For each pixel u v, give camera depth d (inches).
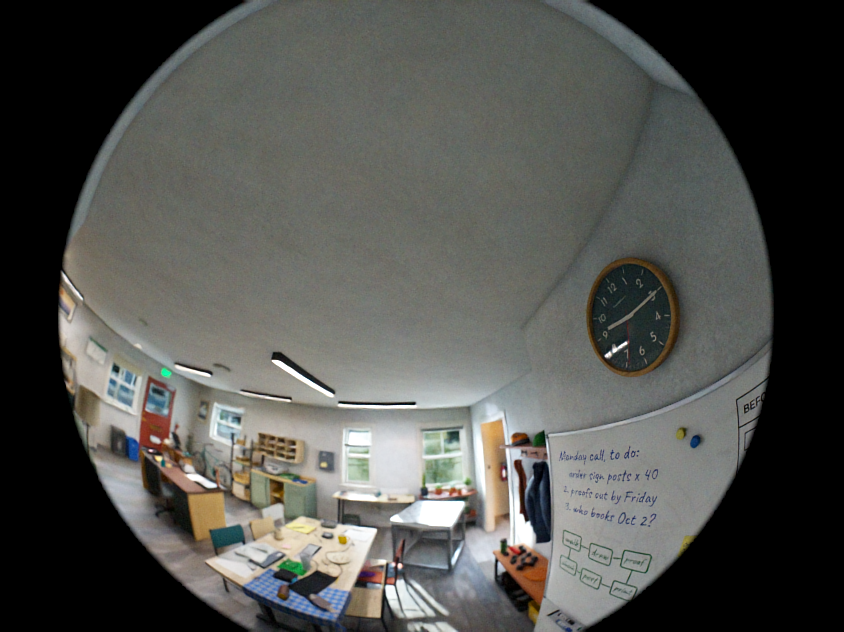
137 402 52.56
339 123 10.88
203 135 7.14
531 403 68.31
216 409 135.46
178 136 5.40
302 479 110.77
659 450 7.40
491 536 73.68
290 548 30.26
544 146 12.04
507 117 10.49
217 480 79.79
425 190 16.76
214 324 34.89
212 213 14.47
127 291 18.39
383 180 15.72
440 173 15.33
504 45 5.04
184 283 22.38
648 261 11.69
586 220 17.99
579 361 23.17
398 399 106.17
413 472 124.87
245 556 15.88
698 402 4.73
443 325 38.01
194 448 103.07
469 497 112.97
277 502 95.21
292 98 8.07
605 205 15.67
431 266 25.23
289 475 112.44
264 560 18.54
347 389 84.03
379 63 7.04
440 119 11.22
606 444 14.92
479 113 10.55
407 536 85.34
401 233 20.87
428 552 64.95
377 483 119.00
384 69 7.52
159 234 13.04
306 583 16.19
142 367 67.40
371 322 36.15
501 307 33.58
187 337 41.25
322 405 138.60
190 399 121.92
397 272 25.91
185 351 53.07
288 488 95.57
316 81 7.41
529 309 34.44
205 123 6.28
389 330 38.88
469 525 94.78
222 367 62.79
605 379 17.94
